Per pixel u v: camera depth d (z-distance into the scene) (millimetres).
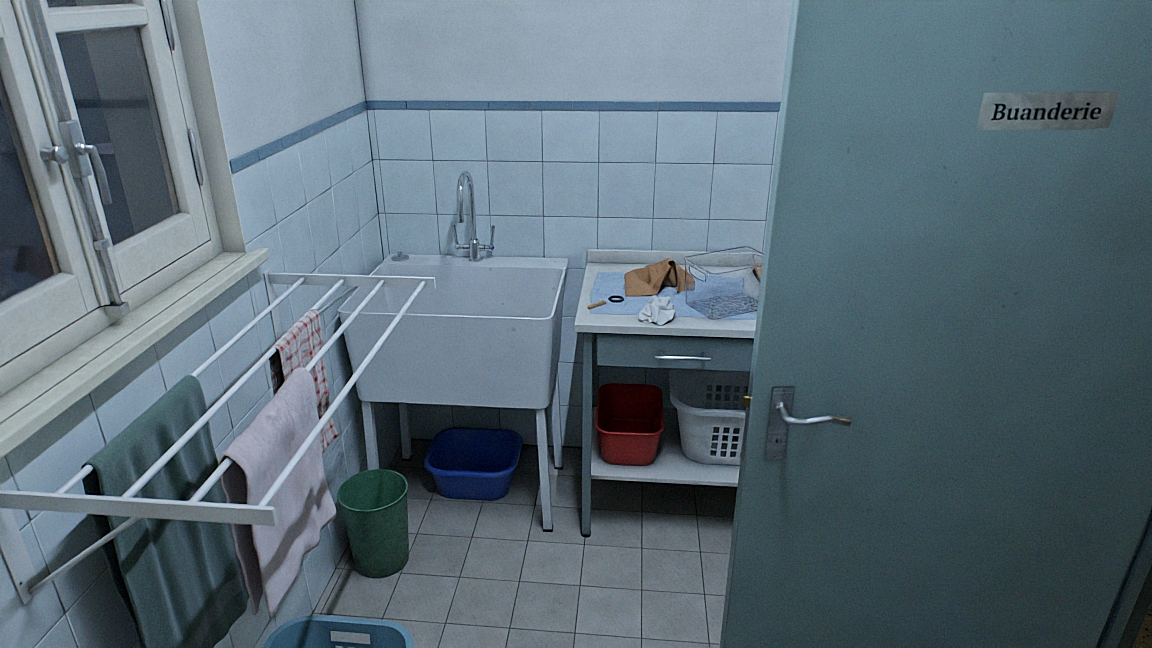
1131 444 1533
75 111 1405
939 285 1397
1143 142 1280
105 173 1395
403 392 2553
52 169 1354
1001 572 1680
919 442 1542
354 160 2635
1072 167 1300
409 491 2988
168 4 1668
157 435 1404
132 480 1320
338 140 2488
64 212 1386
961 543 1649
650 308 2400
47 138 1340
